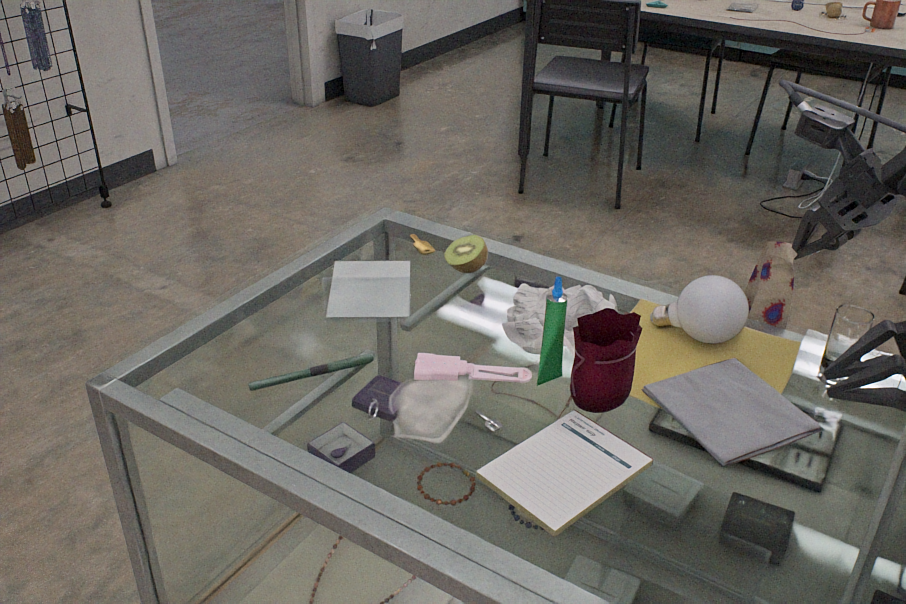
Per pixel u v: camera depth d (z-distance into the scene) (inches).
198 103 180.21
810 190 146.49
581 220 135.78
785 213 138.77
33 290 115.77
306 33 171.21
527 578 28.95
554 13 127.31
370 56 173.52
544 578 28.96
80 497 83.35
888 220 137.00
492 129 169.51
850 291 118.16
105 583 74.68
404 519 31.15
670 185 147.62
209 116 173.68
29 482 85.01
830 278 121.13
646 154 159.41
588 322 35.29
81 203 138.71
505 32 231.69
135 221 133.54
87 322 109.33
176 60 205.95
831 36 118.96
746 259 125.55
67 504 82.55
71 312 111.26
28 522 80.56
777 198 143.35
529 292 41.84
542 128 170.31
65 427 92.06
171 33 226.33
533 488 31.52
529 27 144.87
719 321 38.23
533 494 31.26
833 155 159.94
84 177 138.59
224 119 172.34
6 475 85.81
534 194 143.87
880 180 36.20
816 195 144.79
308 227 132.56
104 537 79.09
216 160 154.49
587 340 35.83
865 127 172.68
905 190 35.49
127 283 117.62
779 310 42.25
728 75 201.19
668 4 134.24
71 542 78.55
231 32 228.05
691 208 139.96
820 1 136.88
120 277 118.97
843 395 33.38
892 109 182.01
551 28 128.87
